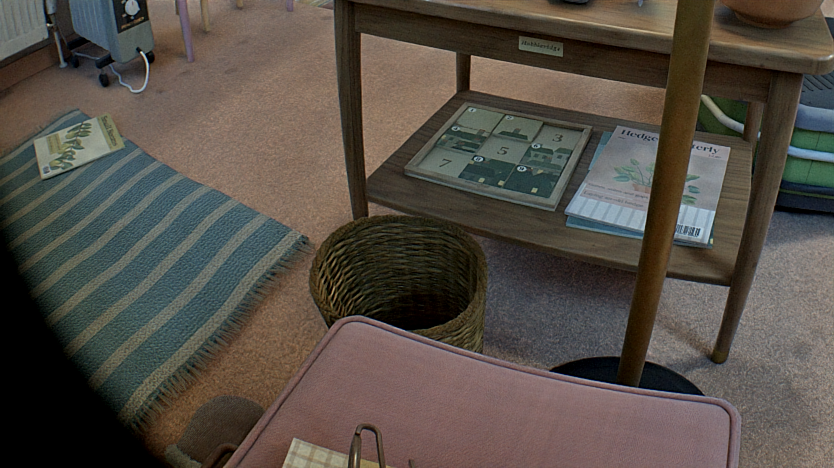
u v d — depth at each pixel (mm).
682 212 815
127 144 1013
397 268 689
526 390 335
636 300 501
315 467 220
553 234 769
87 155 913
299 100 1382
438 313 712
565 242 754
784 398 649
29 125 946
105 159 935
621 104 1534
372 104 1415
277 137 1203
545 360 728
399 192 822
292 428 263
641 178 897
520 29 624
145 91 1273
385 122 1340
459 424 295
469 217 787
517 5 638
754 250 657
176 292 676
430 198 818
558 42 656
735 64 613
